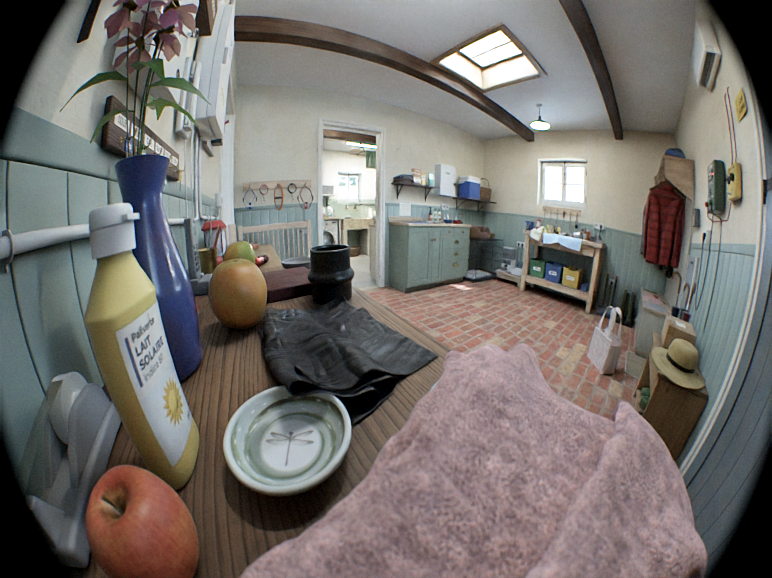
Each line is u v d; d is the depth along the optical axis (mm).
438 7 1121
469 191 3732
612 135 2062
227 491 106
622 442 62
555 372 1523
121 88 152
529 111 2526
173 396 111
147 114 270
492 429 94
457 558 54
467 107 2853
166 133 395
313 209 2788
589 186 2601
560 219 3143
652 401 617
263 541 84
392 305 2897
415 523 62
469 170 4111
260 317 331
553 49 1208
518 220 3859
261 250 1286
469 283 3850
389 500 67
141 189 143
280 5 989
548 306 2842
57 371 68
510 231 4048
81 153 100
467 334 2194
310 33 1284
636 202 1982
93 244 59
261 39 1170
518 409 101
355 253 5956
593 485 51
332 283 409
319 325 329
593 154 2417
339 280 413
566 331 2131
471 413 100
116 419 104
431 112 3193
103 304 61
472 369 145
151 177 150
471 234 3803
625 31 587
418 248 3197
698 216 706
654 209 1300
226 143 1936
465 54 1941
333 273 411
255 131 2176
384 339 312
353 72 2111
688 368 472
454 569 51
